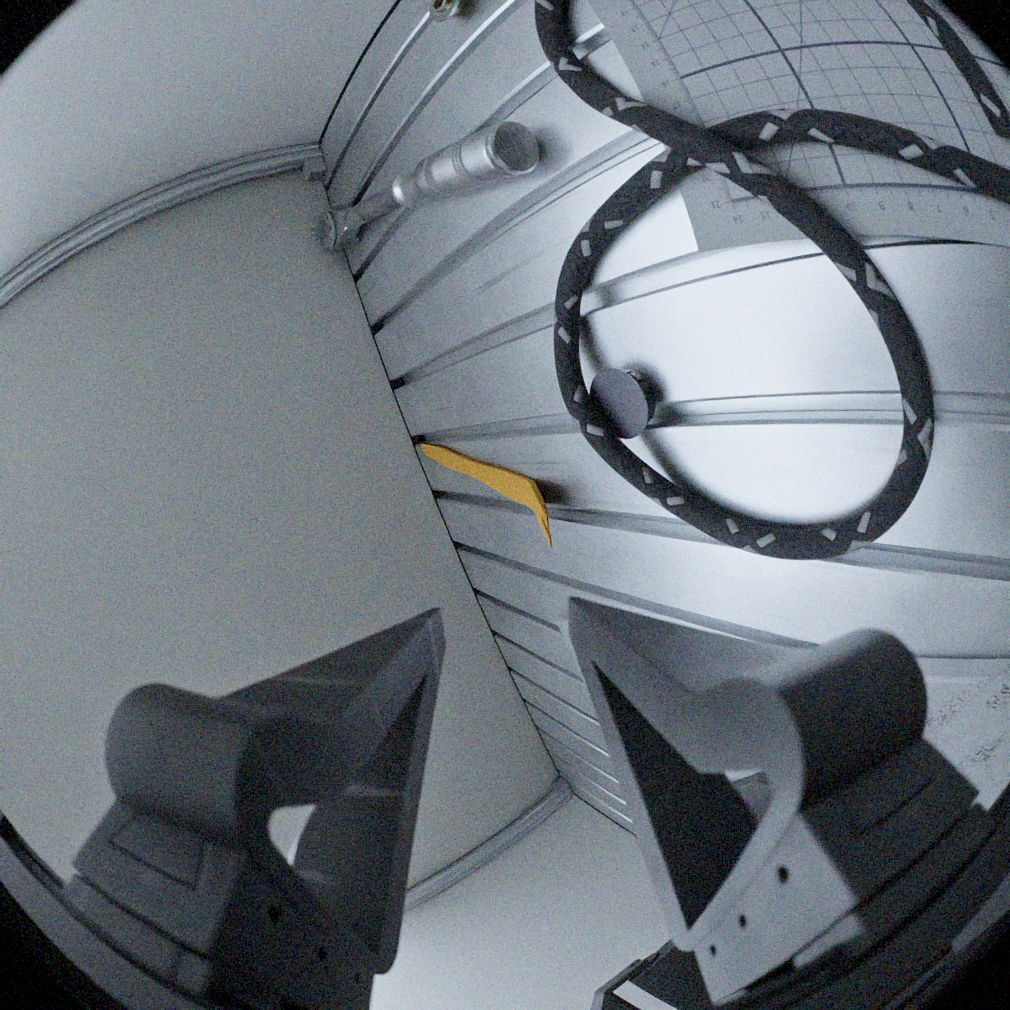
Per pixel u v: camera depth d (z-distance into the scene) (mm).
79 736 197
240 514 304
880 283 70
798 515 135
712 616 191
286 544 327
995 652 67
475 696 442
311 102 210
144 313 235
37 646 181
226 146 210
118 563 241
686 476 172
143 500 254
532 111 131
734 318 123
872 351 89
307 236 307
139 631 251
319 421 336
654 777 58
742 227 101
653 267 139
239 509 303
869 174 58
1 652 148
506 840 462
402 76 165
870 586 116
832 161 65
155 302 239
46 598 193
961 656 82
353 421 353
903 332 71
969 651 79
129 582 247
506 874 421
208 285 265
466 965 283
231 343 286
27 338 161
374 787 59
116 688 232
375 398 362
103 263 198
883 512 96
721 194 100
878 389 92
